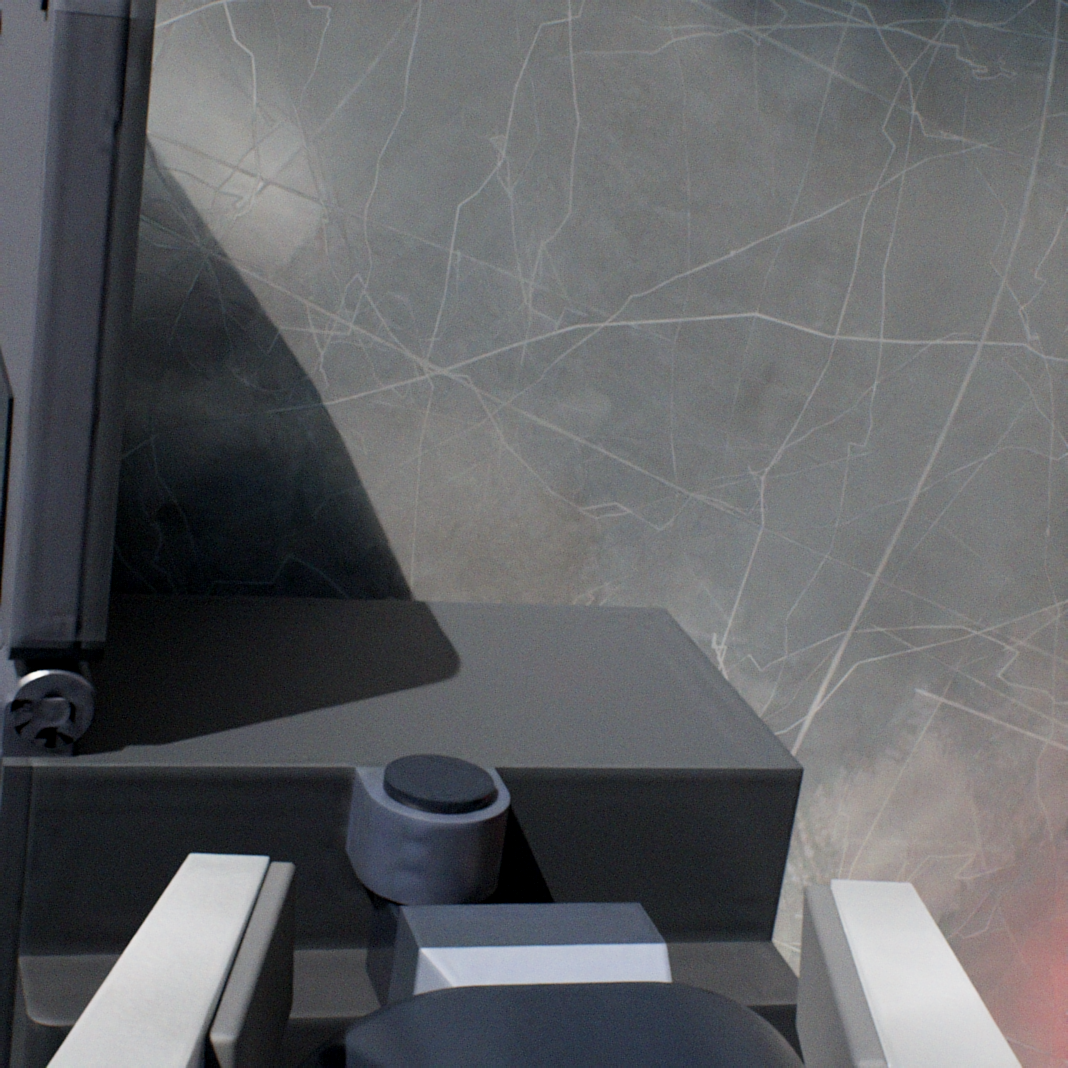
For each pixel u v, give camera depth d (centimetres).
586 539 28.1
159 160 25.2
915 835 30.9
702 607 28.9
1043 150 27.9
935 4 26.9
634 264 27.1
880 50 26.9
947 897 31.4
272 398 26.4
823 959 16.2
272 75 25.2
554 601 28.3
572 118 26.2
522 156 26.2
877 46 26.9
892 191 27.6
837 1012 15.4
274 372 26.3
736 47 26.5
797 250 27.5
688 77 26.4
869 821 30.7
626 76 26.2
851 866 30.8
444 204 26.2
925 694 30.2
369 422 26.9
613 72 26.2
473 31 25.6
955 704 30.4
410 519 27.4
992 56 27.3
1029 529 29.8
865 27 26.8
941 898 31.4
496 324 26.9
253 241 25.8
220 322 26.0
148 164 25.2
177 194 25.4
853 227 27.6
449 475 27.4
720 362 27.8
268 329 26.1
